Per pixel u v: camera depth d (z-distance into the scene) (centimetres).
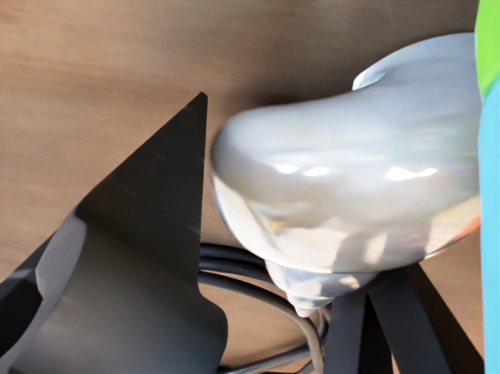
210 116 16.6
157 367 8.6
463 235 13.4
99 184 10.7
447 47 13.3
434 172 12.1
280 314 26.6
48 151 18.6
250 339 29.2
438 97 12.4
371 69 14.3
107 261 8.6
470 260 21.4
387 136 12.1
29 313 12.2
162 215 11.2
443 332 14.7
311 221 12.7
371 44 14.1
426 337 14.5
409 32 13.7
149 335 8.6
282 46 14.4
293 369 31.9
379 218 12.4
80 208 10.0
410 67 13.2
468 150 12.1
